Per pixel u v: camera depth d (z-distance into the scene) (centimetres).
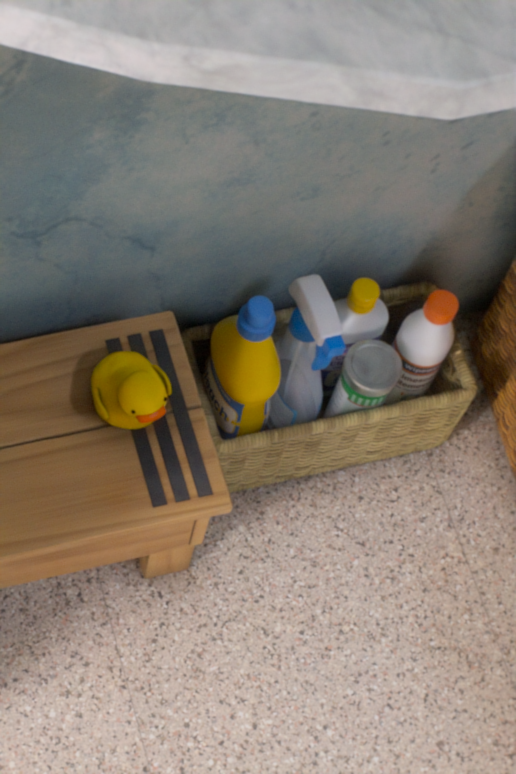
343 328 145.5
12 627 147.3
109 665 146.3
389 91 47.7
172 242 134.4
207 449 131.1
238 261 141.0
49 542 126.3
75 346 134.5
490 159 135.7
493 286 161.6
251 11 47.7
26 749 142.2
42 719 143.6
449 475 157.8
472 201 142.3
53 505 127.8
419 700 147.1
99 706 144.5
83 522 127.3
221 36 47.2
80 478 129.1
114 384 128.7
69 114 112.5
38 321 141.6
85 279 136.5
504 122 130.4
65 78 108.3
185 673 146.5
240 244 138.1
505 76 47.4
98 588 149.6
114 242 131.7
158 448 130.8
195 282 142.6
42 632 147.3
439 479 157.5
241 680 146.6
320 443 148.8
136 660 146.7
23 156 116.0
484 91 47.7
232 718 144.9
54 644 146.8
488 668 149.0
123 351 130.6
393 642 149.4
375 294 141.9
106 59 48.1
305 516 154.6
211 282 143.5
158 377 129.9
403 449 156.8
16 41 48.4
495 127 130.7
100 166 120.0
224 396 143.7
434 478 157.5
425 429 153.4
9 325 140.8
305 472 155.6
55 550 127.1
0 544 126.0
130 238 131.8
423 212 141.7
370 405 146.7
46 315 140.9
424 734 145.6
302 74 47.4
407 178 134.9
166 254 136.1
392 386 143.4
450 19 48.2
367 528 154.5
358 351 144.6
